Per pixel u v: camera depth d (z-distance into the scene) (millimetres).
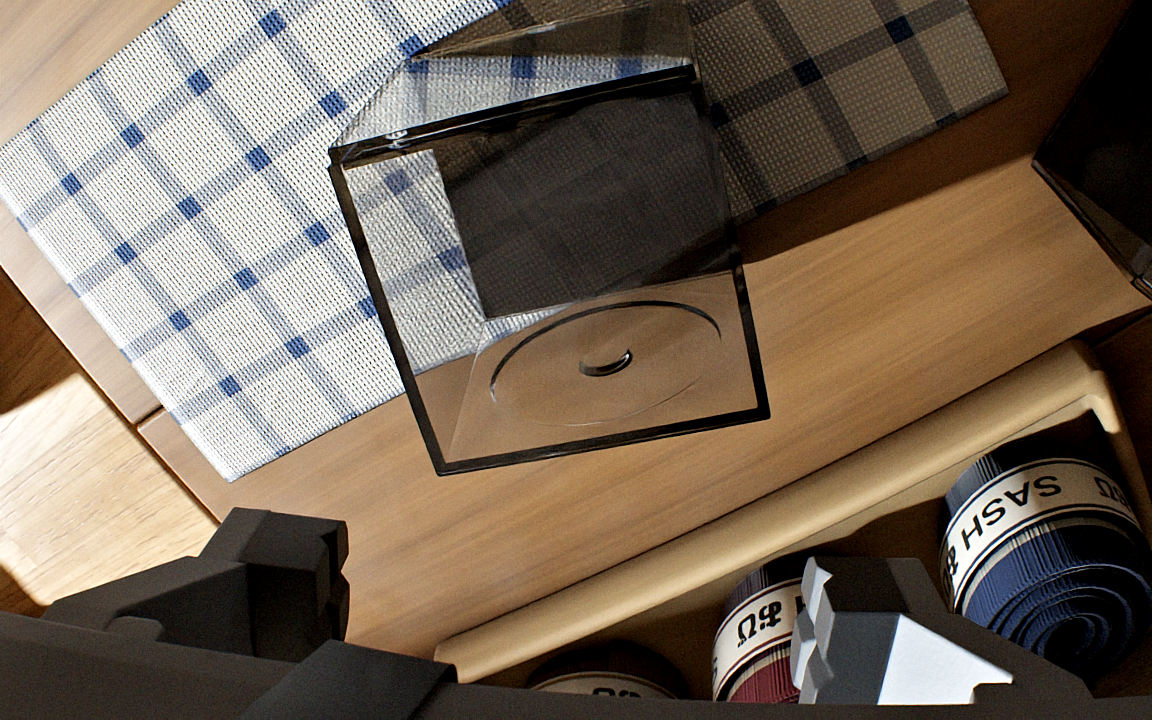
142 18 282
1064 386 291
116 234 313
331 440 346
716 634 342
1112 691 366
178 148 299
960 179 288
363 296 318
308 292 319
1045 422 316
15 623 87
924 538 340
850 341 315
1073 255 295
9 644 83
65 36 286
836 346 316
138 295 323
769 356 319
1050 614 275
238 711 79
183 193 306
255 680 84
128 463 422
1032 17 263
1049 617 274
